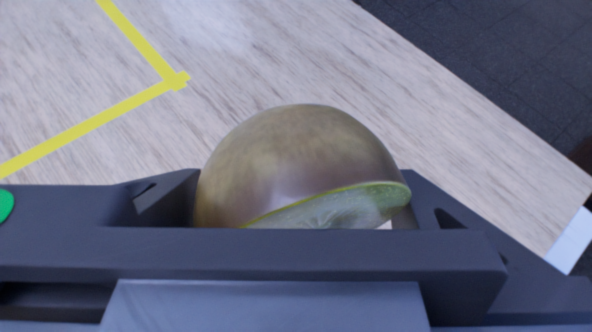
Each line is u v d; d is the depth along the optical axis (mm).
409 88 552
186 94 513
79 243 51
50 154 446
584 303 71
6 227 54
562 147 1559
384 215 98
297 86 536
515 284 75
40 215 56
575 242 442
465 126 522
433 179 471
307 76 549
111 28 572
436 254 50
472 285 50
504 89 1719
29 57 528
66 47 543
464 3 2061
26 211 56
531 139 519
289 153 74
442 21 1953
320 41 592
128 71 527
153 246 51
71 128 468
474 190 467
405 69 573
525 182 479
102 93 502
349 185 70
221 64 548
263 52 568
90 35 560
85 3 599
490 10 2047
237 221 72
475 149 501
